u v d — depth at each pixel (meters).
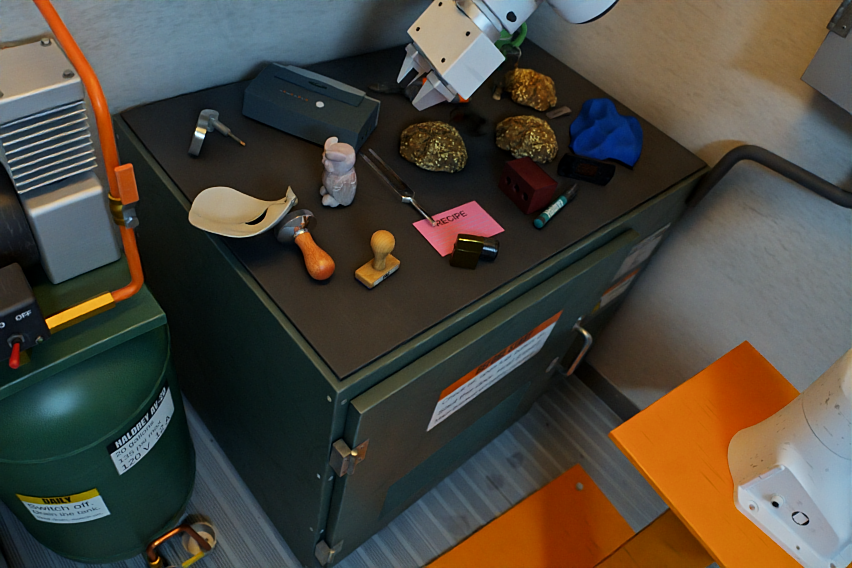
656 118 1.276
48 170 0.659
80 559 1.013
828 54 0.861
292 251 0.812
